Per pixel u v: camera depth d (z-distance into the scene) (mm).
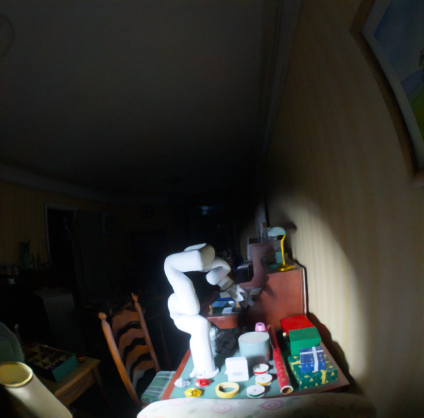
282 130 1937
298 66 1125
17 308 1944
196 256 984
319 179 1175
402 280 488
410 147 402
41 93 1505
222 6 1107
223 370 997
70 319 1979
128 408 1319
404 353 417
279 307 1619
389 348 503
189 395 769
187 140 3329
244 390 802
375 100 523
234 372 892
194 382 896
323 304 1255
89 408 1193
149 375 1925
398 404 349
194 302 979
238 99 2353
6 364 372
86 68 1430
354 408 381
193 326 971
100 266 4703
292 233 2120
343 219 912
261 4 1097
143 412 495
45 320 1779
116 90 1843
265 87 2097
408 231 466
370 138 603
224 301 2045
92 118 2216
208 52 1568
